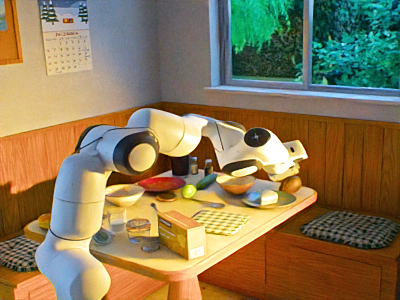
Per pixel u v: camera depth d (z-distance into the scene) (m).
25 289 2.214
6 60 2.493
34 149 2.679
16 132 2.608
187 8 3.113
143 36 3.179
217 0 3.080
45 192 2.768
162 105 3.351
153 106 3.283
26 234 1.962
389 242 2.425
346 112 2.744
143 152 1.263
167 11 3.195
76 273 1.235
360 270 2.412
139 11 3.125
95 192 1.272
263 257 2.687
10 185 2.602
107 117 3.005
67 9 2.726
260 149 1.523
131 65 3.137
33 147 2.673
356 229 2.510
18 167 2.622
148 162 1.278
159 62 3.317
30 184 2.690
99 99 2.985
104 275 1.258
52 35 2.678
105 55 2.973
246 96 3.042
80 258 1.277
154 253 1.750
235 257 2.785
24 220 2.693
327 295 2.538
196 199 2.213
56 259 1.302
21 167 2.635
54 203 1.284
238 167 1.562
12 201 2.623
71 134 2.845
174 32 3.205
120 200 2.122
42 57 2.661
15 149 2.595
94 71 2.929
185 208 2.132
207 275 2.930
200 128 1.477
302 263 2.570
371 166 2.723
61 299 1.276
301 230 2.582
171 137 1.378
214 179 2.421
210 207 2.135
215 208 2.123
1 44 2.469
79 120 2.861
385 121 2.636
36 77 2.651
